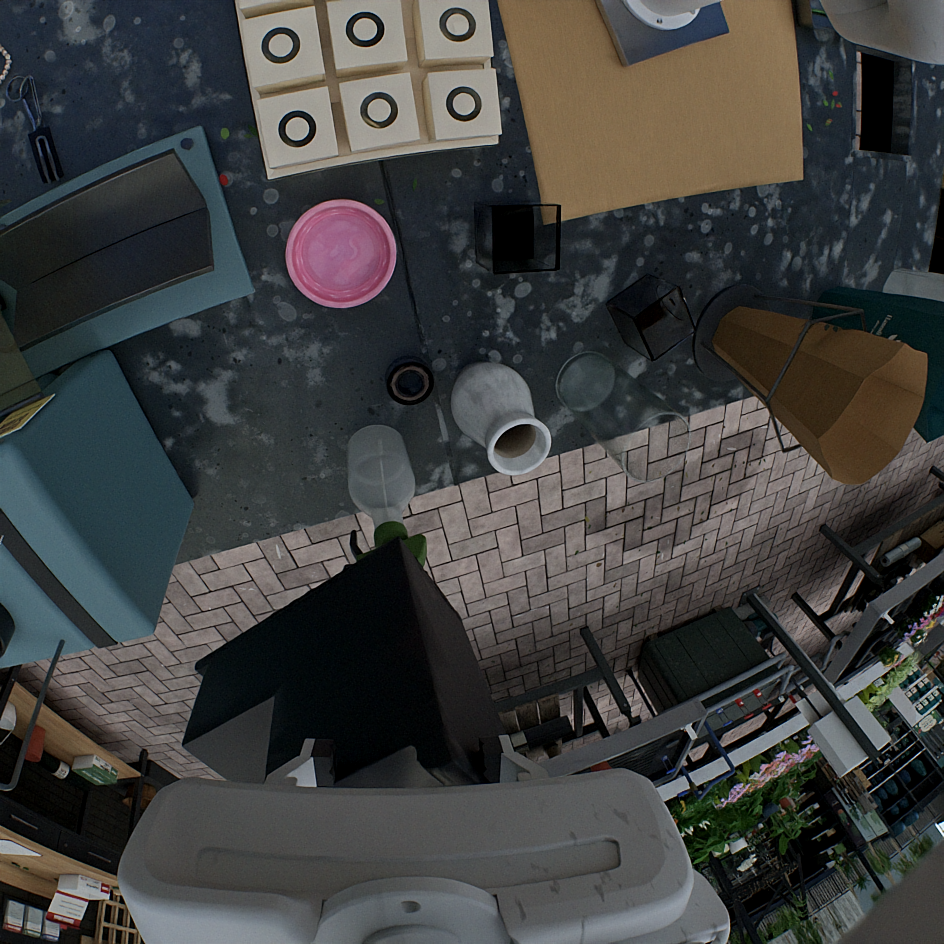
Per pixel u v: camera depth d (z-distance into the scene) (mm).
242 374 568
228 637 2038
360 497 568
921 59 191
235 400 583
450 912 105
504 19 410
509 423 495
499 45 427
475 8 348
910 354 466
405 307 578
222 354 547
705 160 549
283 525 706
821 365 480
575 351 669
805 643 4082
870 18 216
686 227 600
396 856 130
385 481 563
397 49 358
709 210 592
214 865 116
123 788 2460
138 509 484
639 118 503
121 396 499
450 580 2164
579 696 2468
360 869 125
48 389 401
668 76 477
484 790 166
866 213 645
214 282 489
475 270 573
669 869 120
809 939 6165
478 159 498
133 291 390
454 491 1895
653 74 473
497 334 628
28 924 1279
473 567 2154
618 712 3543
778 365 553
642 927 105
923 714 5009
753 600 2993
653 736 1973
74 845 1535
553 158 515
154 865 104
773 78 493
